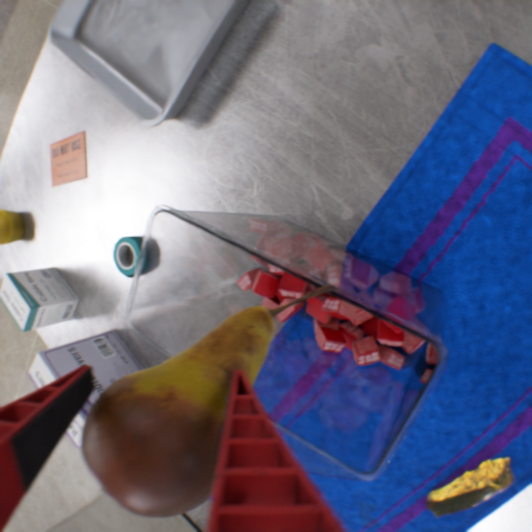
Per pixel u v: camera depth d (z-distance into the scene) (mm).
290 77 419
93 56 545
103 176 558
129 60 516
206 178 478
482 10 325
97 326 593
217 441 157
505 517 353
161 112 451
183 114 486
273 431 120
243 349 192
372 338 375
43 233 637
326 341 370
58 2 1877
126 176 537
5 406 125
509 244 336
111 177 551
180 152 492
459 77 344
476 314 354
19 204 667
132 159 530
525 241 329
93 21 545
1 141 2190
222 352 188
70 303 595
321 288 218
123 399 158
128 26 513
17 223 647
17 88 2083
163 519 1578
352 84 391
